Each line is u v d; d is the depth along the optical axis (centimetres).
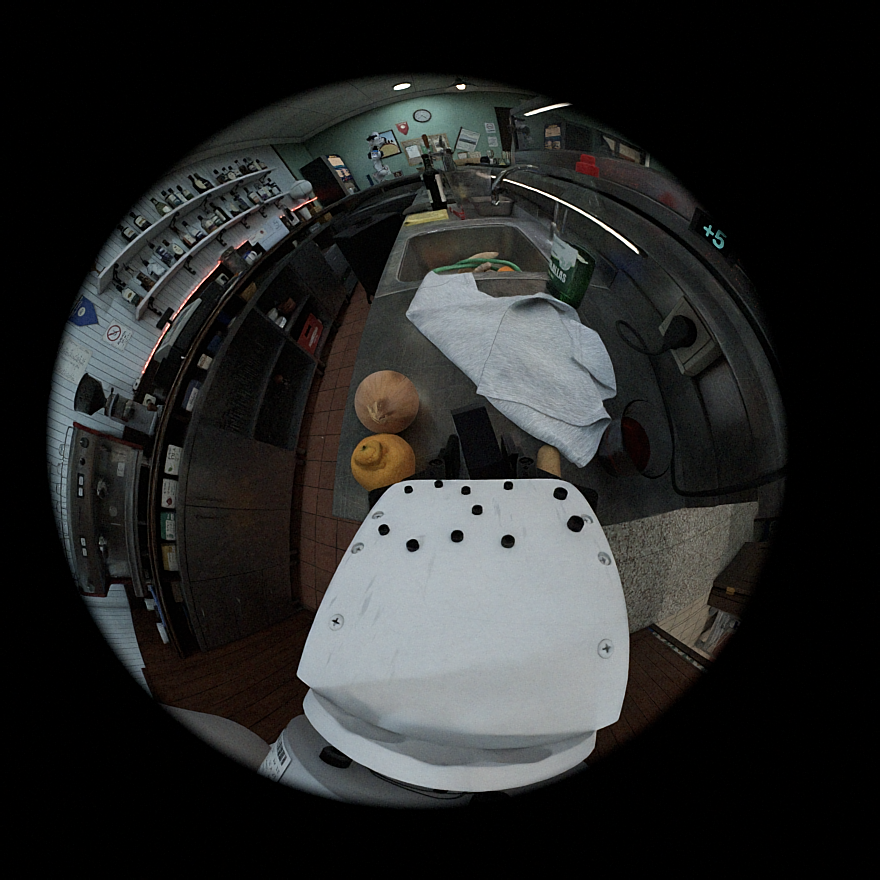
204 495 58.9
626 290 16.9
